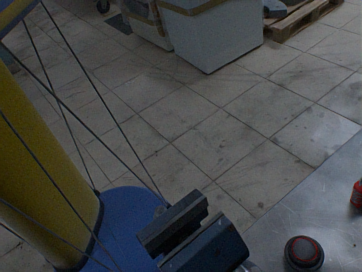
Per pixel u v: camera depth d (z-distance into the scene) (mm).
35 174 1018
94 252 1295
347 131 1745
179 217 414
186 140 1917
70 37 3270
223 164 1736
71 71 2764
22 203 973
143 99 2288
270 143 1782
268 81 2178
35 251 1560
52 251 1135
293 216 517
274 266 467
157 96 2284
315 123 1829
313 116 1870
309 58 2281
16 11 652
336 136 1734
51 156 1102
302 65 2238
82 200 1270
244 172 1673
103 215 1415
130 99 2316
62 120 2283
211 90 2221
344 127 1769
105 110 2276
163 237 411
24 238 1076
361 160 569
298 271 451
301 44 2426
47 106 2444
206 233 392
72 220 1195
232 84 2226
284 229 504
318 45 2376
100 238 1336
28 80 2787
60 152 1163
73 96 2479
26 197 982
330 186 543
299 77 2149
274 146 1762
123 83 2485
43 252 1142
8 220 993
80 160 1957
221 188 1633
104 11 3530
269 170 1654
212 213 1535
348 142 602
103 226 1375
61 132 2186
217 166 1733
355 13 2606
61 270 1231
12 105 944
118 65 2693
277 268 464
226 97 2137
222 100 2122
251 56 2432
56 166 1125
